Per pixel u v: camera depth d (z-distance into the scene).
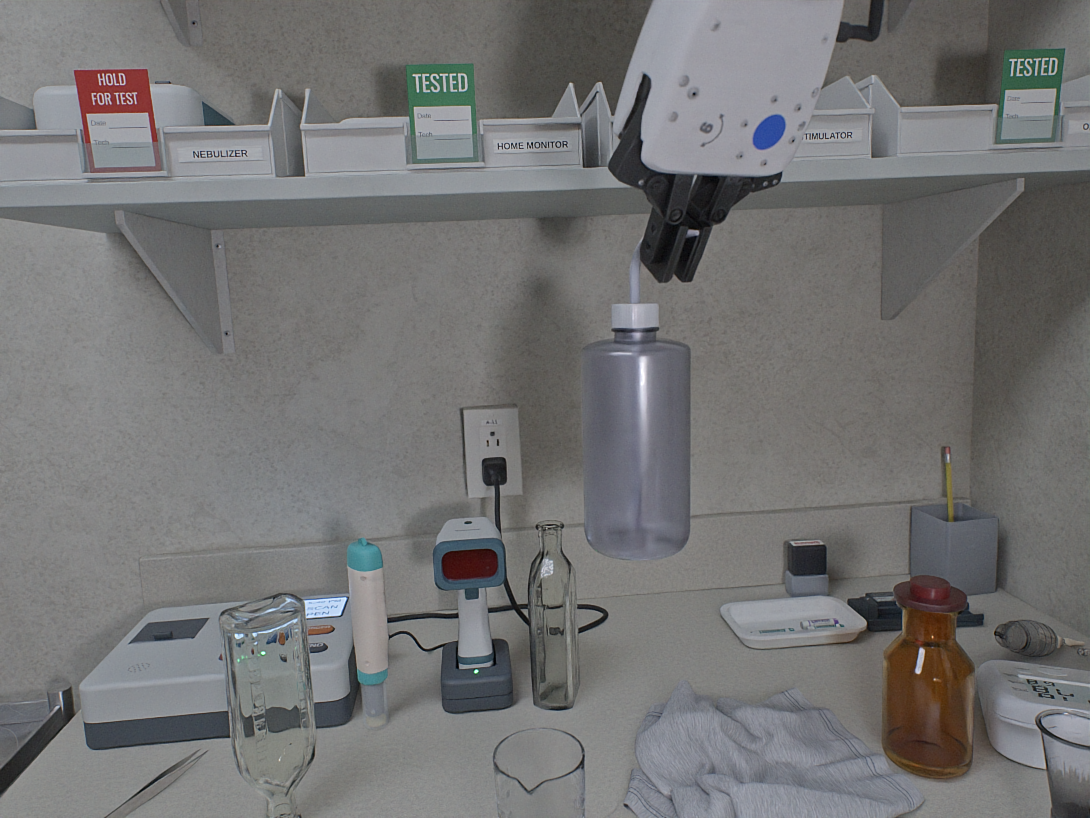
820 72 0.425
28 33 0.928
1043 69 0.741
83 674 1.041
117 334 0.985
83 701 0.758
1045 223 0.949
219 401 1.008
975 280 1.078
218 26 0.946
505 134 0.712
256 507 1.031
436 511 1.054
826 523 1.086
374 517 1.048
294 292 0.997
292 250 0.990
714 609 1.020
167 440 1.009
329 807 0.664
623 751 0.723
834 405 1.085
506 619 1.017
